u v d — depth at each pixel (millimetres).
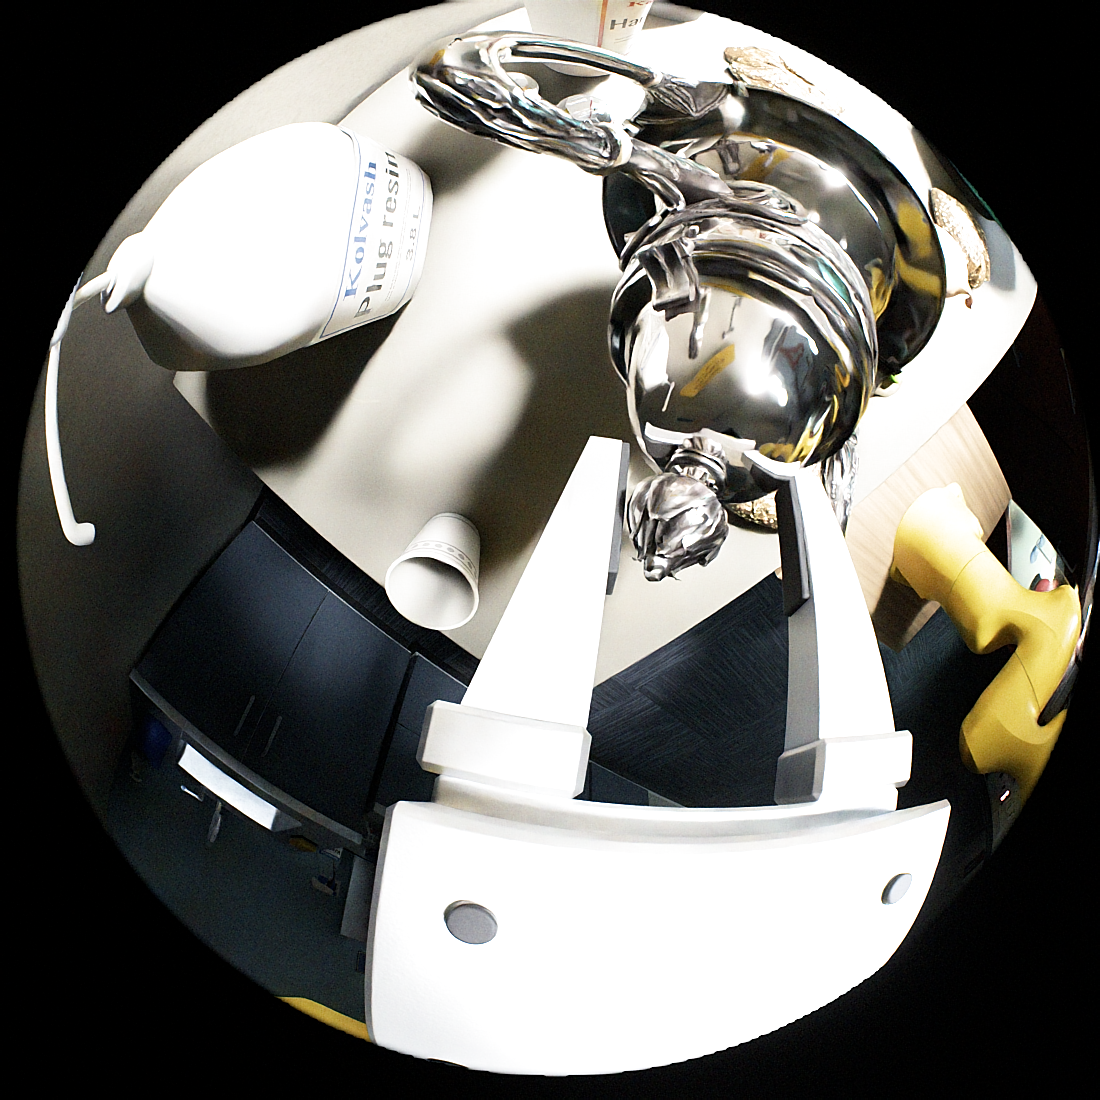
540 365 350
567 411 369
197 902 619
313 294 169
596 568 86
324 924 1012
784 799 70
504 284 317
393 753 1271
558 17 102
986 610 337
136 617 655
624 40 139
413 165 226
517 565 447
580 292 319
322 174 131
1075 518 456
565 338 338
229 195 103
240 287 136
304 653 1265
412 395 364
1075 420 311
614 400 363
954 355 301
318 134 117
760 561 436
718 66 184
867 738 64
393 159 189
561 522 91
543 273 312
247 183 106
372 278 221
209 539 1020
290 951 775
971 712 313
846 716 68
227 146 137
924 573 478
